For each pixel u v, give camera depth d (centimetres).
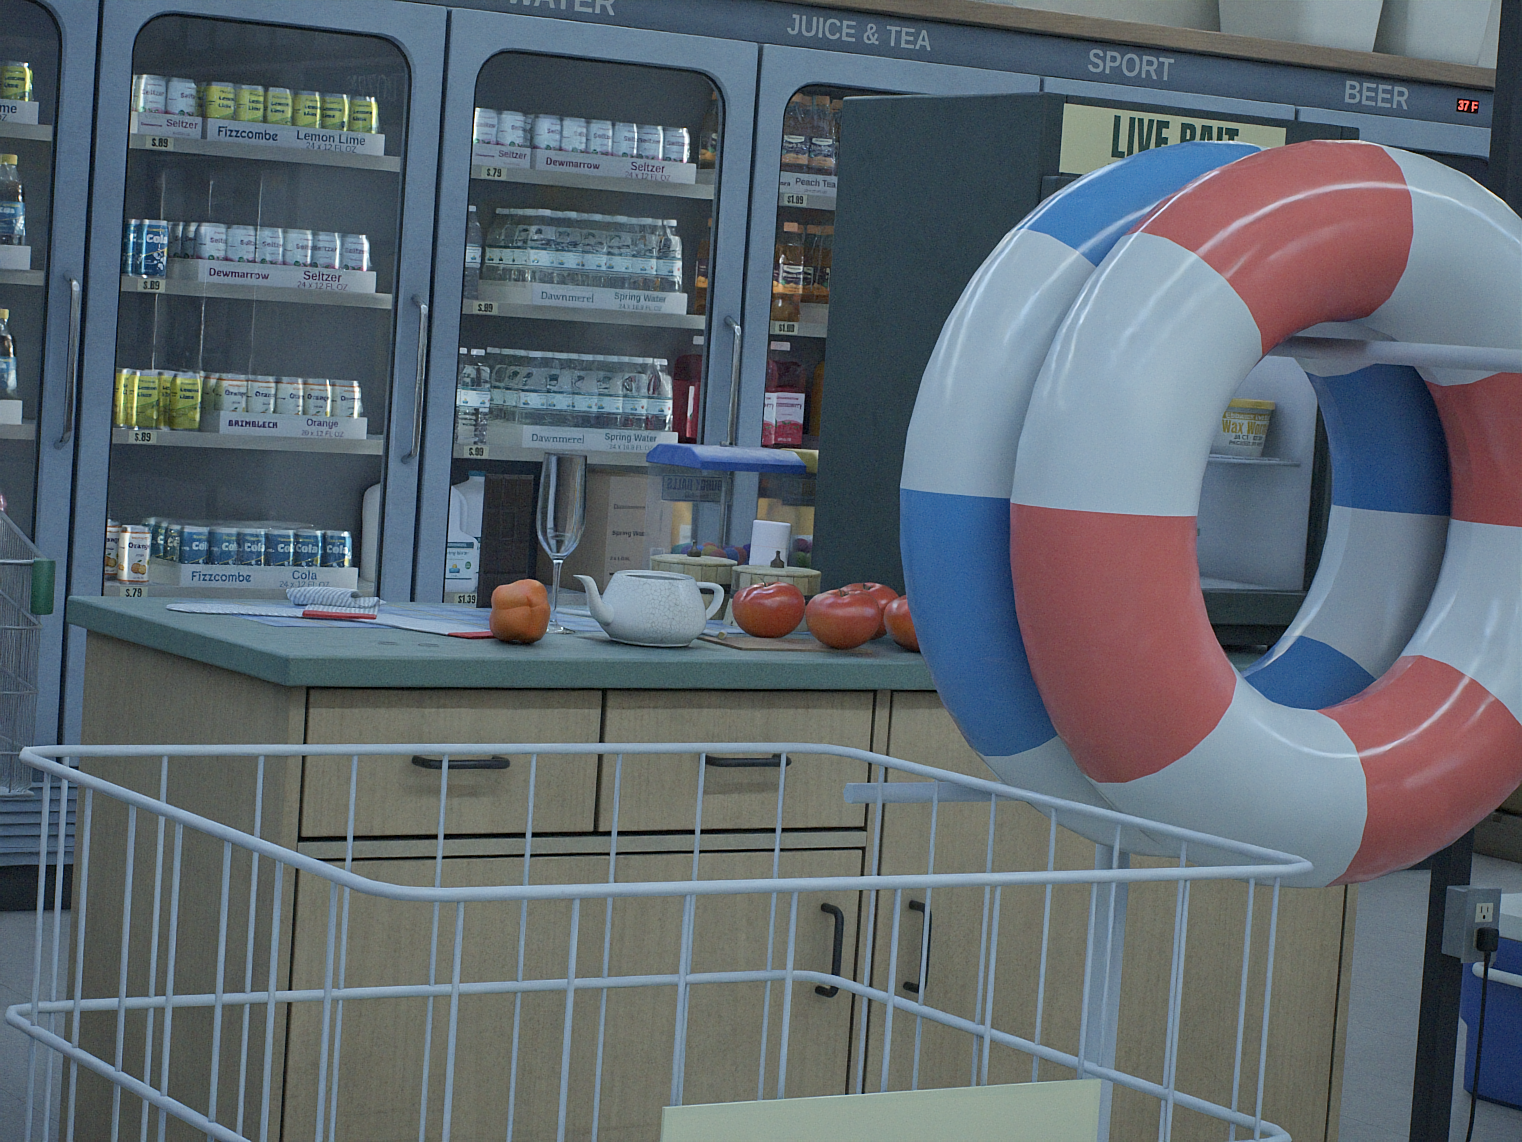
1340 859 260.8
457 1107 415.1
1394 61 903.7
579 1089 423.4
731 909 432.2
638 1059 427.3
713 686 424.6
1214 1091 474.4
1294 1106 481.9
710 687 424.4
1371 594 280.4
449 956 412.7
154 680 430.7
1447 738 264.8
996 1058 455.1
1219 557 501.4
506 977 416.9
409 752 254.2
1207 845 235.5
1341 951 484.1
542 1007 419.8
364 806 405.3
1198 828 255.2
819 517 497.5
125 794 221.5
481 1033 415.8
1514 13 549.0
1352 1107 639.3
